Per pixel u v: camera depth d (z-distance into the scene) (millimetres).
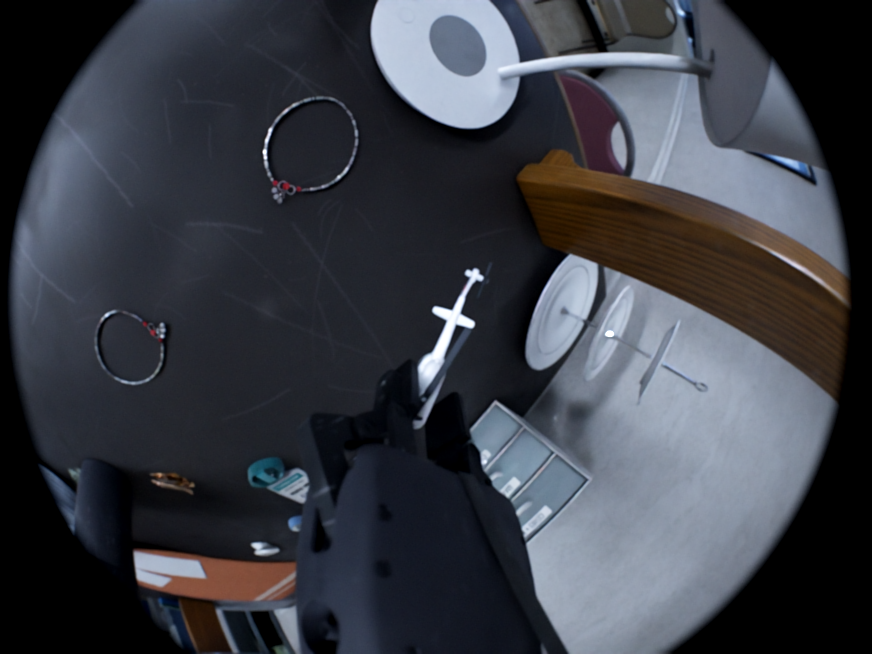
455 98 216
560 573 397
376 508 66
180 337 175
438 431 163
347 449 106
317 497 75
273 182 179
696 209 155
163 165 119
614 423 551
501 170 305
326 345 268
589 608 288
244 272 195
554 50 1269
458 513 83
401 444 106
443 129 242
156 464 177
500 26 196
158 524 182
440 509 80
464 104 224
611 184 225
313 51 145
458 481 102
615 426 545
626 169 520
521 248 384
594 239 299
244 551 309
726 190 562
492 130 273
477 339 409
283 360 246
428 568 55
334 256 238
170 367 174
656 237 211
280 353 241
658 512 357
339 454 88
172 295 160
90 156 66
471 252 331
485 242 338
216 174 151
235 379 221
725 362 417
